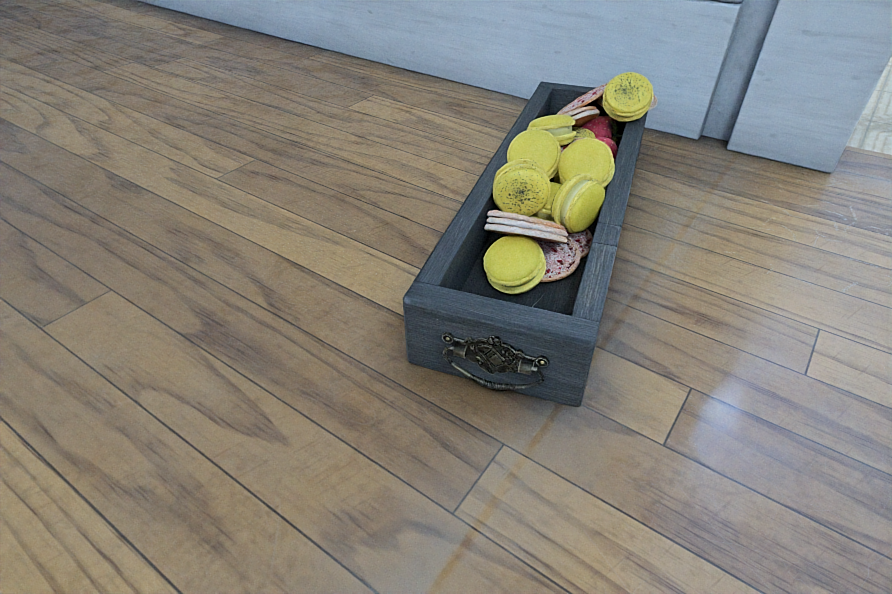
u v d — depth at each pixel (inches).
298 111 29.88
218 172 24.82
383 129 28.12
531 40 28.90
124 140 27.28
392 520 12.51
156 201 22.98
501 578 11.55
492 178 19.27
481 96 31.28
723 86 25.57
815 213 21.84
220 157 25.91
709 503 12.77
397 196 23.16
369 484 13.18
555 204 17.77
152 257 20.06
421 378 15.64
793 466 13.49
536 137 19.19
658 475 13.31
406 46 33.67
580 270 18.14
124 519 12.62
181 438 14.22
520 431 14.27
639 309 17.74
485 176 19.38
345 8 34.83
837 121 22.97
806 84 22.89
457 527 12.37
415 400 15.05
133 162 25.56
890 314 17.48
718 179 23.94
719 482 13.17
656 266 19.42
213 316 17.67
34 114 29.60
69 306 18.10
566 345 13.52
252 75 34.01
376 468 13.50
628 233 20.96
